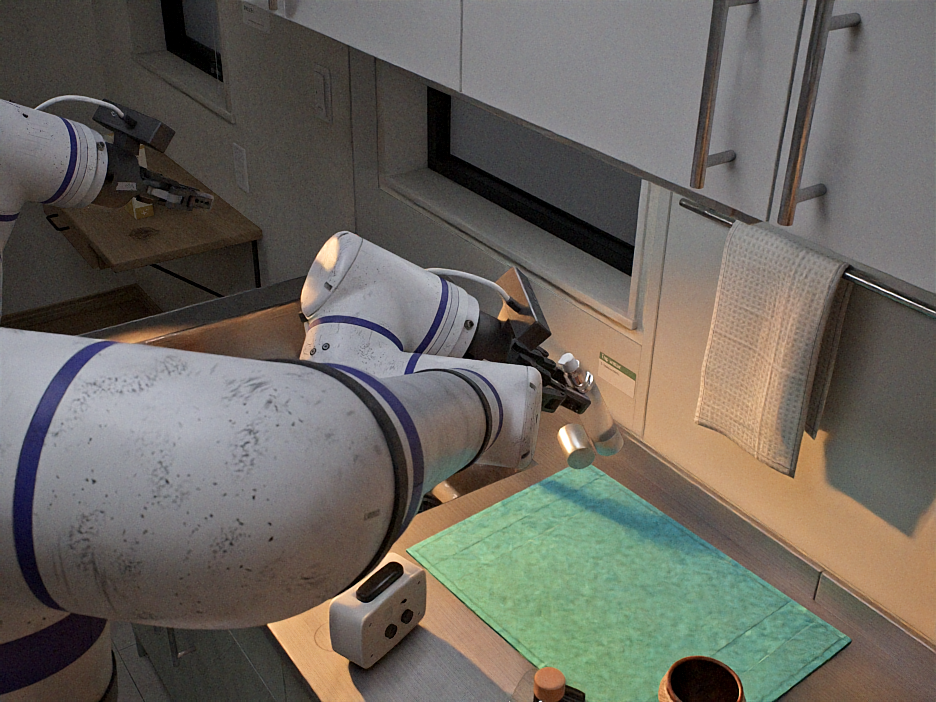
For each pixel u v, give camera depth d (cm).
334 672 127.6
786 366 125.3
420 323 106.5
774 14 79.2
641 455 162.6
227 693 173.4
